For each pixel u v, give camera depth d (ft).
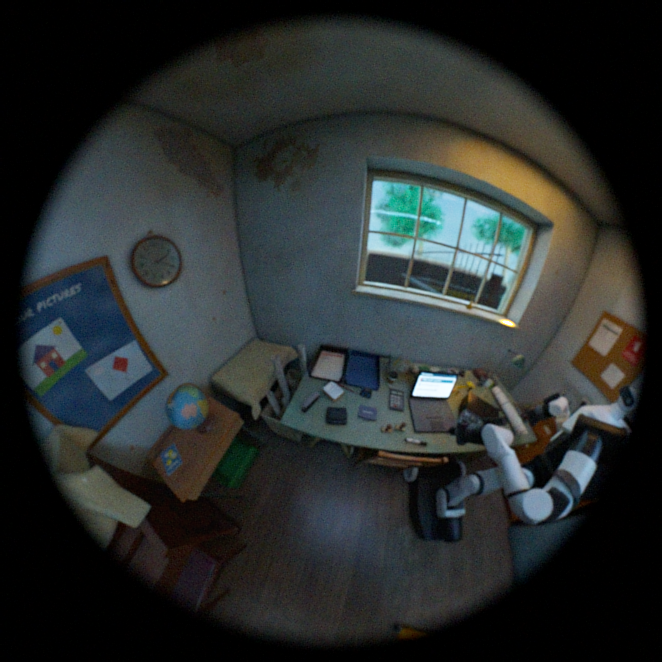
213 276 2.763
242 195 2.465
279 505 2.113
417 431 2.010
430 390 2.501
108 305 0.725
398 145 1.355
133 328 1.167
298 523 1.787
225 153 1.583
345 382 3.003
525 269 1.852
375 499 2.325
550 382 1.631
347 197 2.202
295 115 1.127
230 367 3.444
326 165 1.886
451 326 2.988
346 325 3.803
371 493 2.476
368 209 2.622
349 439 2.014
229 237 2.865
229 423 2.156
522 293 2.044
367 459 2.061
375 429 2.157
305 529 1.676
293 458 3.295
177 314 2.046
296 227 2.756
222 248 2.777
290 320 4.199
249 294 4.084
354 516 1.984
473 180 1.300
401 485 2.558
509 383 3.151
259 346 4.379
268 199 2.473
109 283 0.686
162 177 0.817
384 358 3.867
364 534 1.572
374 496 2.398
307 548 1.276
